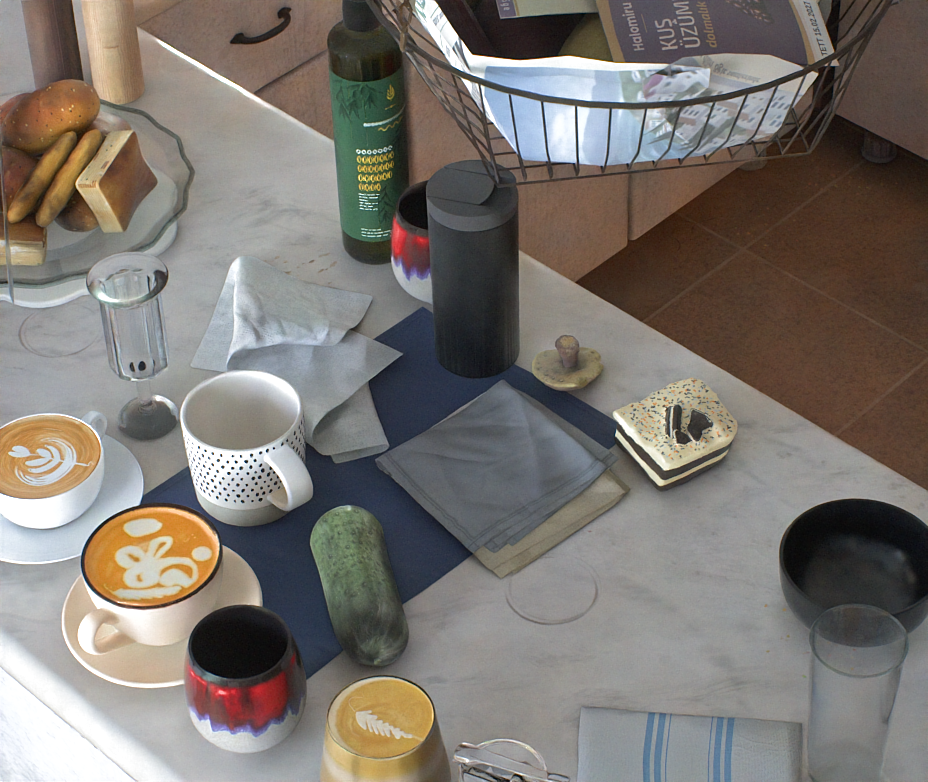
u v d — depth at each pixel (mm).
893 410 3367
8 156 2195
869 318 3504
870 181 3728
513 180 2014
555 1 1381
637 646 1877
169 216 2260
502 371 2099
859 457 2017
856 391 3396
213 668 1834
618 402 2072
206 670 1829
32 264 2172
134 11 2532
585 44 1376
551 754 1805
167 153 2340
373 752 1698
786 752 1795
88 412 2006
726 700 1836
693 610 1902
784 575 1843
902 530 1894
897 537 1901
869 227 3650
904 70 3537
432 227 2012
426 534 1968
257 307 2130
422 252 2111
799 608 1839
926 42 3479
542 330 2141
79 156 2194
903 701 1830
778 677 1851
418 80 2964
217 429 2005
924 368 3425
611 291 3563
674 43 1356
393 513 1986
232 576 1922
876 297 3536
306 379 2093
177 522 1881
